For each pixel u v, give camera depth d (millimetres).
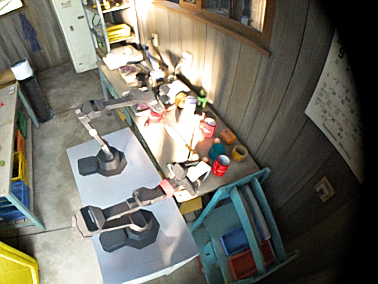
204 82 1106
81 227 649
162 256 750
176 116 1171
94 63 3421
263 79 573
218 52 837
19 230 2016
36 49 3844
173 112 1234
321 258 280
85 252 1639
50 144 2655
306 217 412
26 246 1873
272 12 356
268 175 685
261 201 642
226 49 756
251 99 705
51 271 1632
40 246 1825
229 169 839
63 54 3981
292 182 508
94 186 1117
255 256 555
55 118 2970
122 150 1197
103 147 1036
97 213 649
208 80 1051
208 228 900
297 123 434
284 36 353
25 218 1853
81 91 3189
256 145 753
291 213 516
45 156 2550
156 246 789
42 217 2021
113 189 1060
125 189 1032
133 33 1950
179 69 1383
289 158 515
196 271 1165
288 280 468
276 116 556
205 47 940
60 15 2765
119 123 2227
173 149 1067
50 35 3651
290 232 511
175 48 1304
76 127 2681
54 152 2537
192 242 726
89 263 1564
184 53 1166
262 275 476
